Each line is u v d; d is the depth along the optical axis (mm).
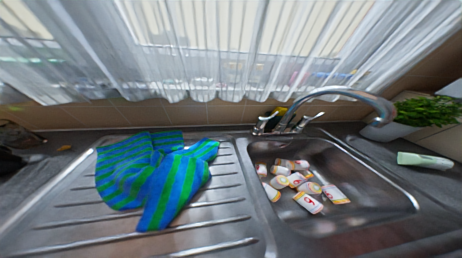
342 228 217
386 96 497
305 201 356
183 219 219
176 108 406
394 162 371
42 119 372
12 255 169
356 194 375
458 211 248
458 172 350
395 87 461
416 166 361
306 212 364
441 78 454
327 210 369
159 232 198
